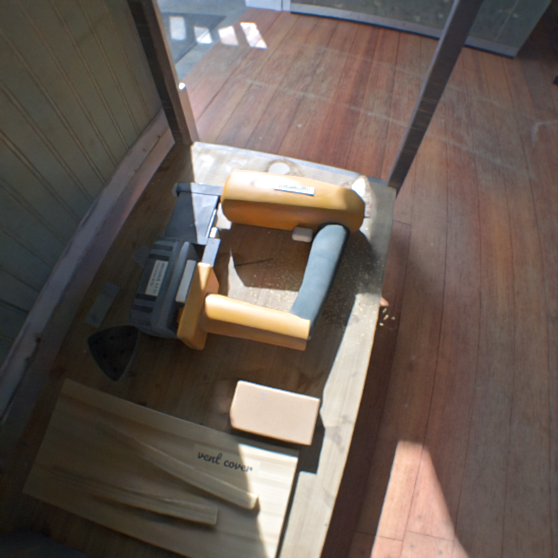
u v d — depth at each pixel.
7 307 0.383
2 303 0.373
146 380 0.432
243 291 0.491
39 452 0.370
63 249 0.470
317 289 0.437
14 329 0.401
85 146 0.452
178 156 0.613
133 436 0.385
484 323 0.614
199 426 0.397
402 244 0.691
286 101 0.902
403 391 0.560
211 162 0.604
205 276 0.418
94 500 0.349
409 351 0.592
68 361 0.439
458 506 0.470
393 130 0.853
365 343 0.458
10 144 0.328
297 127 0.849
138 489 0.356
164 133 0.633
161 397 0.422
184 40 1.090
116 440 0.373
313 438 0.403
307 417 0.390
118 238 0.531
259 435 0.386
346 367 0.443
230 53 1.041
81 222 0.494
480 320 0.617
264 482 0.368
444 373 0.573
